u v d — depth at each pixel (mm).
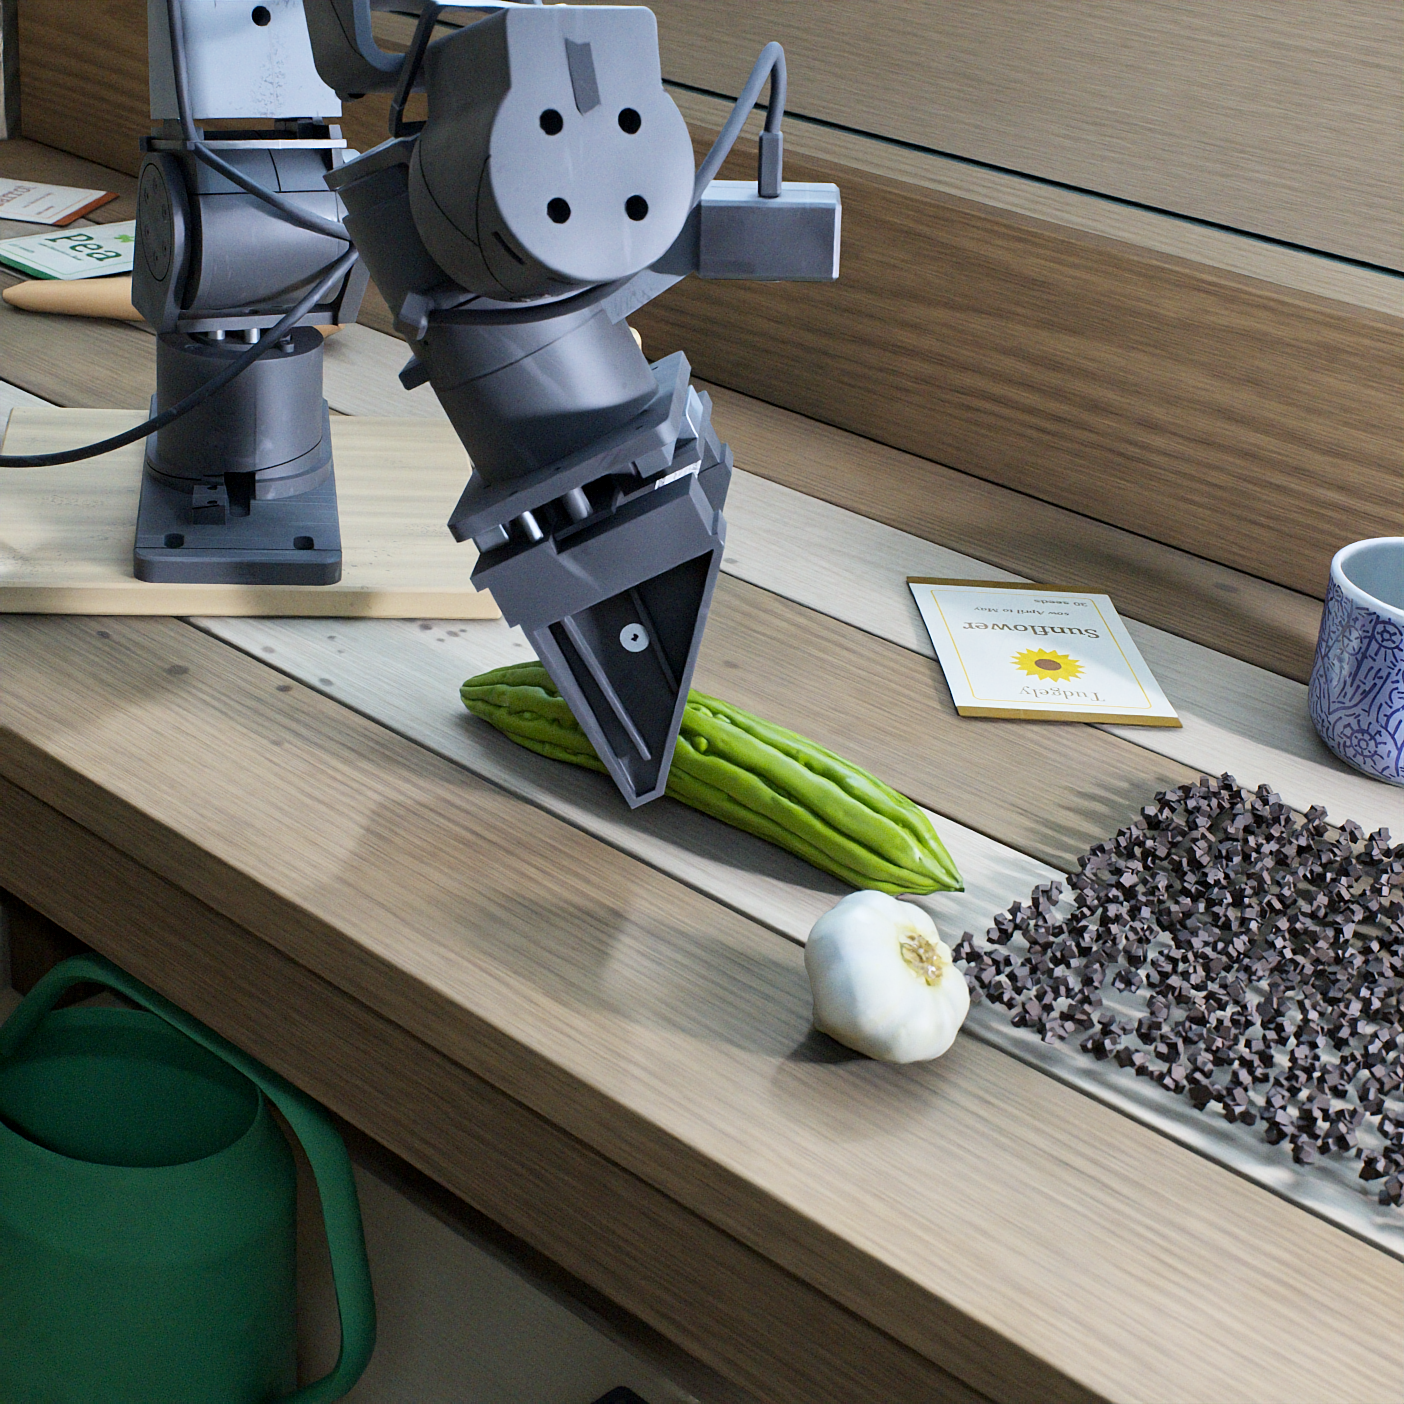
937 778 782
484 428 688
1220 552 985
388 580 858
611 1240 646
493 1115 667
